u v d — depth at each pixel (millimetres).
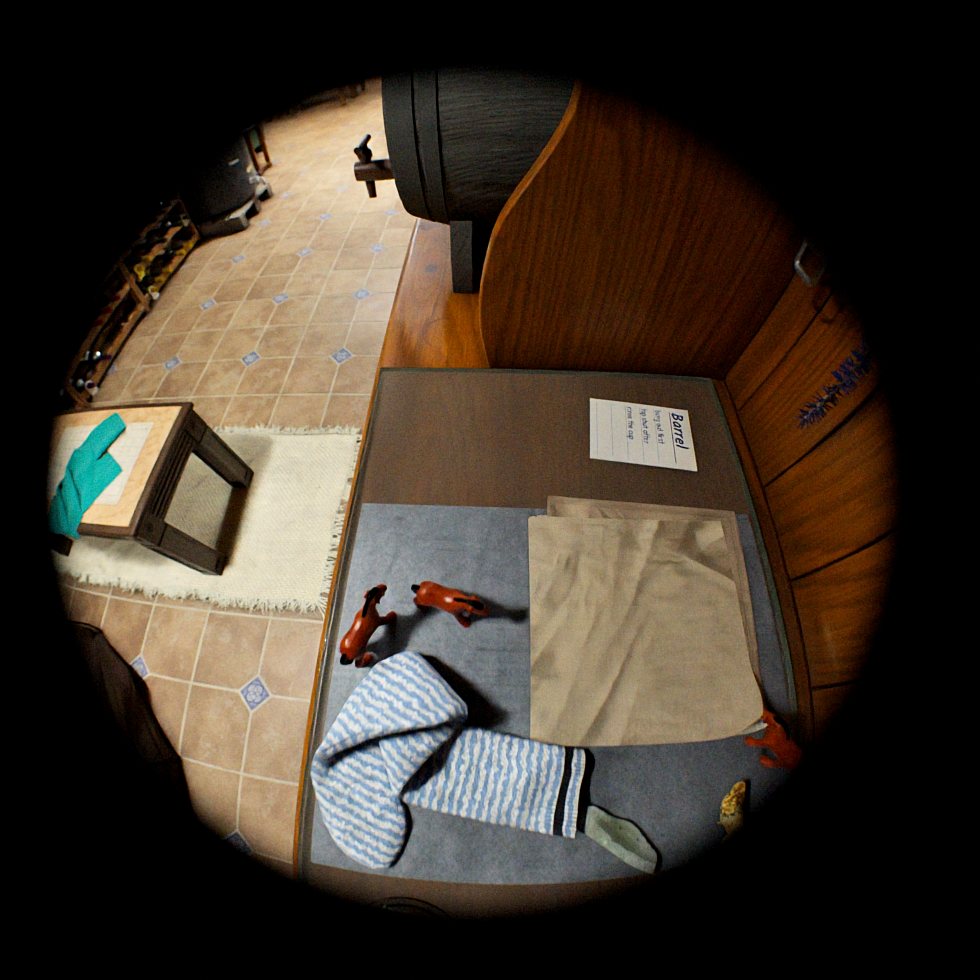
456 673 271
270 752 944
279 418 1472
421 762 224
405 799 223
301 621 1113
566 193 255
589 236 284
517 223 278
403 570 307
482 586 300
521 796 223
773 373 330
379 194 2372
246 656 1063
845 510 247
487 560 310
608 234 281
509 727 254
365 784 230
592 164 235
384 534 322
